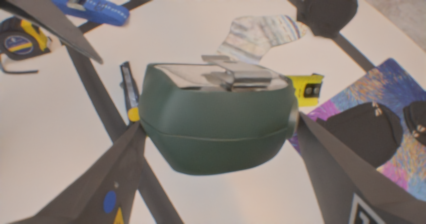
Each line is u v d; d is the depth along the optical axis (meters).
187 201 0.351
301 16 0.504
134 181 0.107
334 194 0.087
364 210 0.069
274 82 0.104
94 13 0.470
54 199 0.075
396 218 0.056
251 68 0.097
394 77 0.449
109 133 0.393
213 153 0.089
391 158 0.379
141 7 0.518
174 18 0.504
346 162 0.082
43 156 0.374
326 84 0.440
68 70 0.446
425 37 0.467
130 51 0.465
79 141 0.386
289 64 0.458
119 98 0.421
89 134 0.392
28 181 0.356
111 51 0.465
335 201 0.087
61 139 0.387
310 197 0.355
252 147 0.092
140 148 0.113
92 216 0.077
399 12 0.490
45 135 0.389
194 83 0.090
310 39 0.486
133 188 0.106
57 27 0.086
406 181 0.363
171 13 0.510
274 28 0.490
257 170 0.372
